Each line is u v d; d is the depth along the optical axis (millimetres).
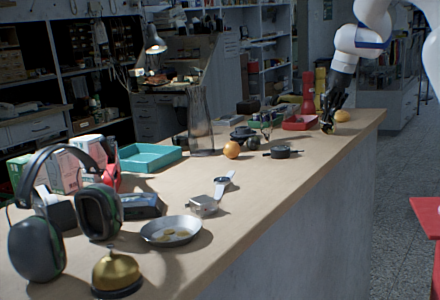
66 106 2758
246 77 4489
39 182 1126
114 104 4022
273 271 1131
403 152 4242
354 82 8268
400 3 4869
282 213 1053
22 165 1083
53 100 3304
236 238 890
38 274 758
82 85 3417
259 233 960
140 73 3747
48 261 758
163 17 3832
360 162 1719
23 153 3313
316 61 7848
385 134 4799
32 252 742
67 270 828
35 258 744
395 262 2473
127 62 3760
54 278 805
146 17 3847
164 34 3891
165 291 737
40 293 762
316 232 1380
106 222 892
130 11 3713
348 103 6556
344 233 1657
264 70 5881
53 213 963
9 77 2968
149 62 3895
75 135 3398
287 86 6667
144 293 736
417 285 2258
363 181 1799
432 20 947
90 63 3457
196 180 1228
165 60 3991
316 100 1874
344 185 1574
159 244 863
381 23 1215
